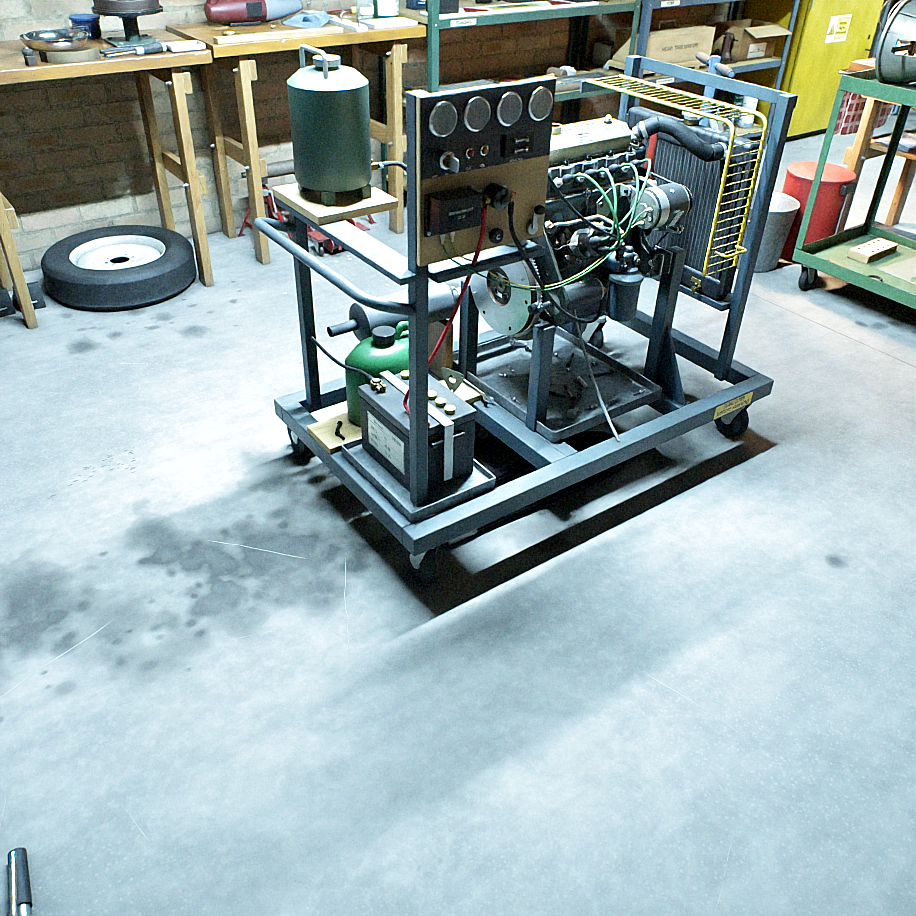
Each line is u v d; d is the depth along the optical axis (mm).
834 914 1419
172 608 1945
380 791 1582
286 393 2715
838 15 4912
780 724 1728
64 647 1843
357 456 2079
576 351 2557
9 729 1671
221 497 2277
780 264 3680
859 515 2285
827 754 1673
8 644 1846
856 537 2210
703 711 1749
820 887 1456
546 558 2114
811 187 3223
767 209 2161
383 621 1929
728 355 2396
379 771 1616
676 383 2329
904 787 1617
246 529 2174
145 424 2551
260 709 1725
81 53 2682
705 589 2040
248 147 3258
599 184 2070
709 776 1626
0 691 1744
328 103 1707
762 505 2309
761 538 2197
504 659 1847
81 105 3244
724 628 1938
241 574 2040
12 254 2866
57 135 3245
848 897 1443
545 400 2169
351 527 2191
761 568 2105
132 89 3320
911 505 2326
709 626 1942
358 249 1689
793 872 1476
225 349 2939
